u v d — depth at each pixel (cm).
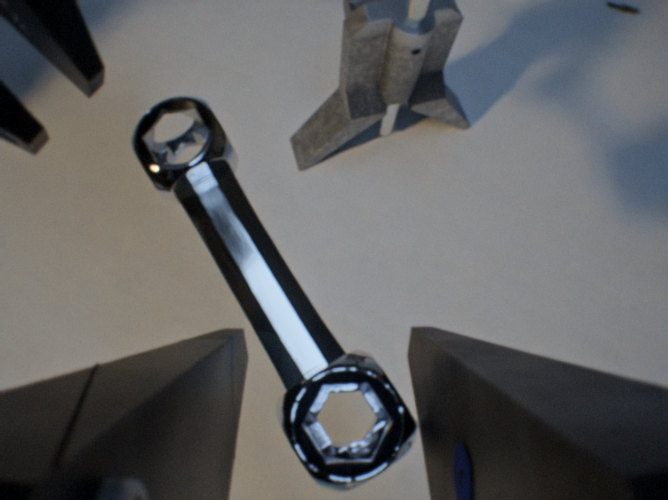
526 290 28.0
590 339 27.4
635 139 31.0
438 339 9.7
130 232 28.0
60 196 28.4
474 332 27.3
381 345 27.0
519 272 28.3
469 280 28.1
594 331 27.6
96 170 28.9
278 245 28.2
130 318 26.8
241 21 32.0
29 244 27.6
